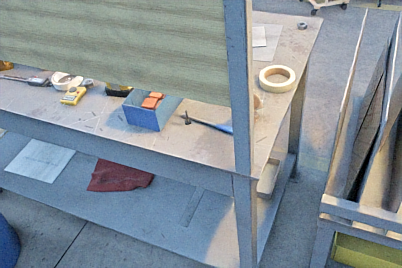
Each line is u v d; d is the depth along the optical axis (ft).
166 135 3.302
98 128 3.455
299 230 5.657
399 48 8.648
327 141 6.856
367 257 4.377
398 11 9.800
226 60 2.230
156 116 3.210
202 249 4.872
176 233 5.075
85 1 2.355
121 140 3.314
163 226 5.171
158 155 3.405
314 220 5.750
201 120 3.347
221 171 3.180
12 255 5.624
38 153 6.412
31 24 2.725
